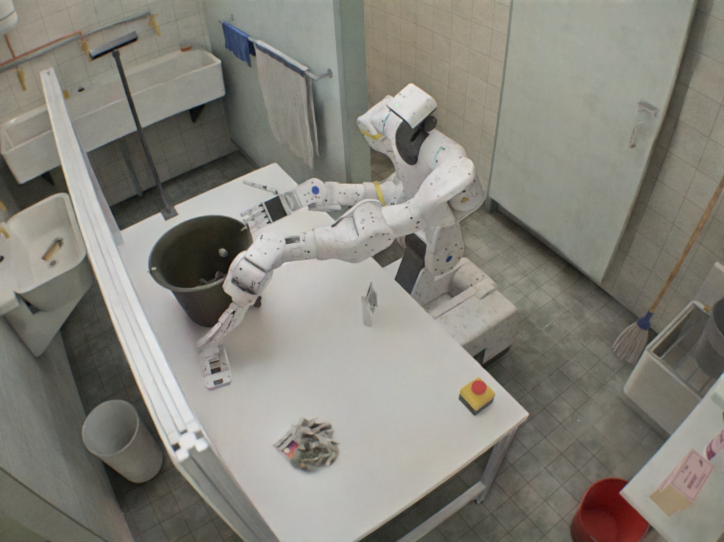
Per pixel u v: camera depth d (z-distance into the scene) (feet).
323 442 4.153
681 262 6.266
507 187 8.888
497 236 9.467
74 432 6.036
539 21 6.575
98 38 8.310
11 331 5.418
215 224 5.212
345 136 6.709
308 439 4.236
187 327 5.194
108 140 8.385
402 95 4.616
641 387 6.497
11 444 3.814
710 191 5.926
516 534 5.829
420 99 4.488
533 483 6.276
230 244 5.324
